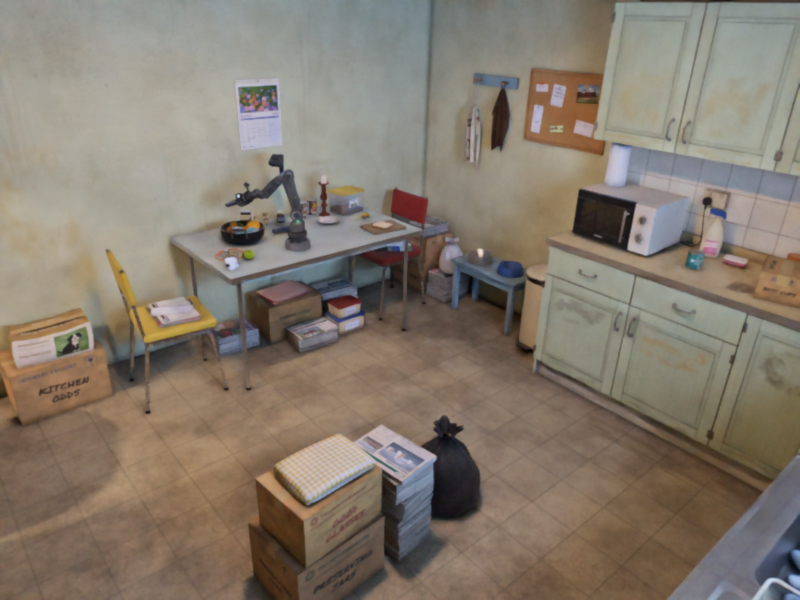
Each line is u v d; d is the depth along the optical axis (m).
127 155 3.373
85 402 3.337
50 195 3.191
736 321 2.692
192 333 3.271
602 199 3.218
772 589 1.507
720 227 3.087
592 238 3.328
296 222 3.452
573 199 3.881
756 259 3.107
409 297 4.729
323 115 4.104
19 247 3.181
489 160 4.337
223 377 3.468
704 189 3.229
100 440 3.068
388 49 4.263
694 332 2.856
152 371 3.665
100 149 3.272
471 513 2.683
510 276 4.112
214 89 3.562
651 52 2.947
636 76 3.035
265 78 3.744
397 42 4.292
